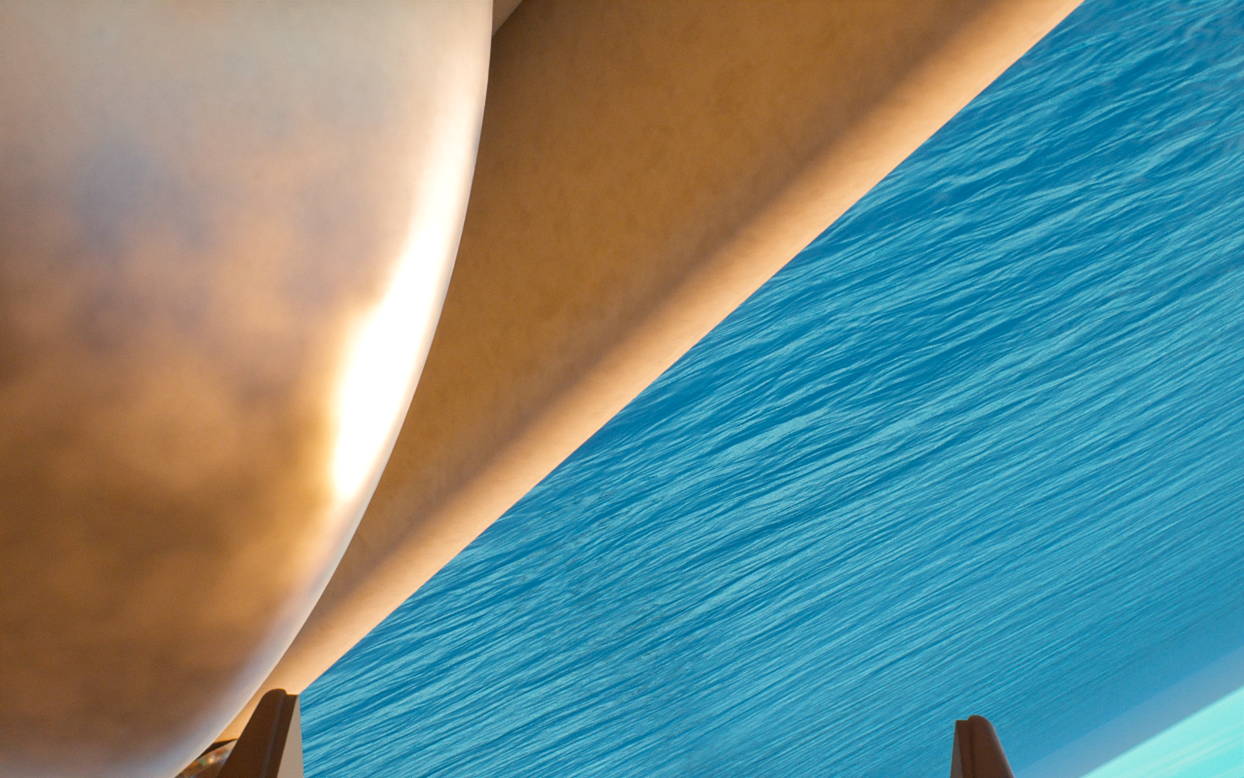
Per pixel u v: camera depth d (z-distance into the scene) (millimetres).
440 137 360
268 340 347
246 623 364
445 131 360
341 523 365
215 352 344
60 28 330
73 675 360
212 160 340
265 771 229
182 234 338
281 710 237
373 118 352
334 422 355
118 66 333
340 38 351
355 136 350
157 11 337
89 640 356
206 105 339
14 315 331
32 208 329
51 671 358
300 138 346
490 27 376
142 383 340
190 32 339
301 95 346
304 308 348
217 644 365
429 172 358
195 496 349
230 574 358
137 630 358
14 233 329
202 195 339
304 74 347
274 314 346
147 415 342
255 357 346
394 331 357
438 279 363
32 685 360
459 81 363
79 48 331
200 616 360
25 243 329
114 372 338
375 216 352
